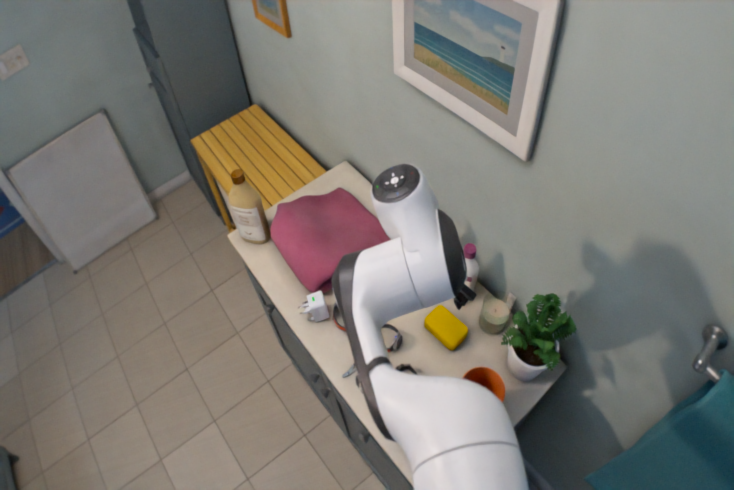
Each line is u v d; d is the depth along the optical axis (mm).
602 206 786
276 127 1986
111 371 2044
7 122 1828
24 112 1869
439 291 557
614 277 843
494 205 1065
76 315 2251
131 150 2437
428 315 1179
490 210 1088
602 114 689
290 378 2008
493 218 1094
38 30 1709
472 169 1066
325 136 1687
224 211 2337
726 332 656
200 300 2284
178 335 2162
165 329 2185
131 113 2309
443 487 354
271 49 1687
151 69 1973
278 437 1843
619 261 812
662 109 590
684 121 567
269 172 1808
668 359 806
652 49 555
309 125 1761
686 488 773
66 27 1799
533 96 771
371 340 517
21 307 2295
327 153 1754
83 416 1896
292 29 1454
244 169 1830
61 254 2319
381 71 1165
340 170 1578
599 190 774
